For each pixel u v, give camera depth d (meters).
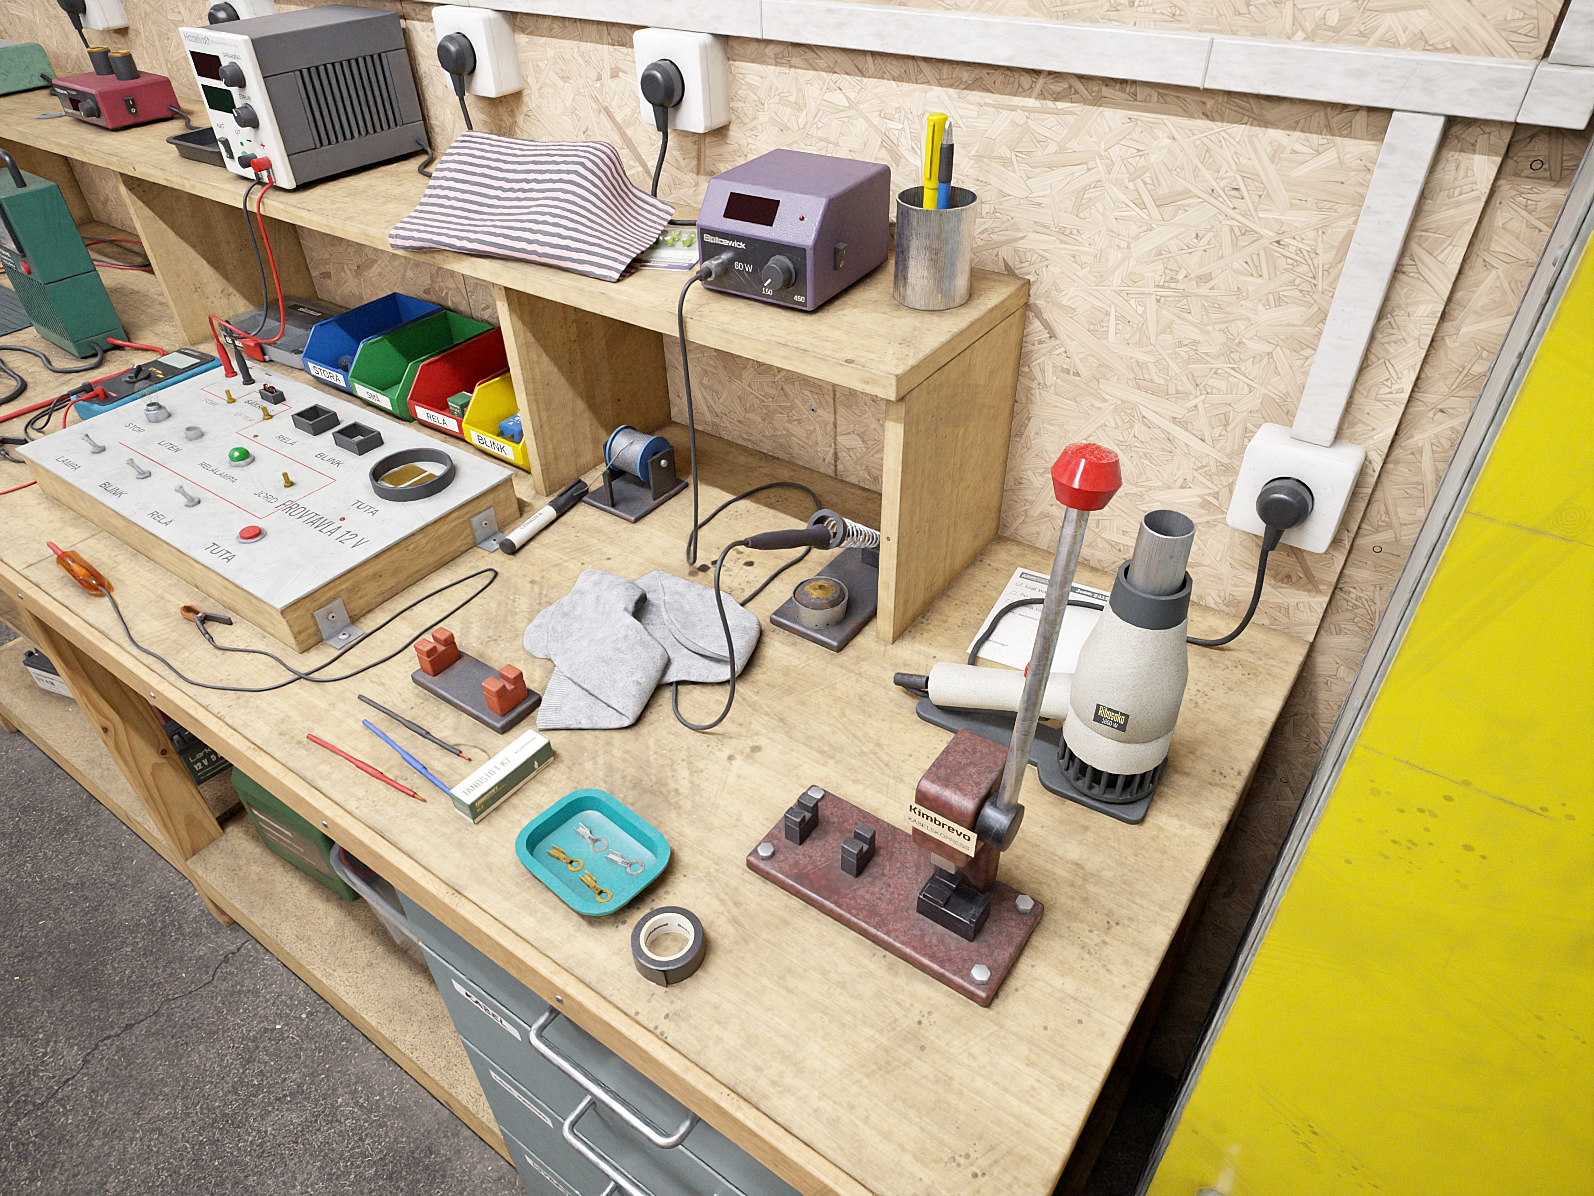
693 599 0.982
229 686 0.931
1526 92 0.638
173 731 1.748
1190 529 0.676
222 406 1.237
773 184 0.850
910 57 0.878
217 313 1.539
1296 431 0.831
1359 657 0.939
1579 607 0.360
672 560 1.069
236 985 1.690
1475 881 0.442
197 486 1.092
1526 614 0.372
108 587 1.054
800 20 0.895
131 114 1.417
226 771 1.812
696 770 0.838
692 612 0.967
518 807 0.811
